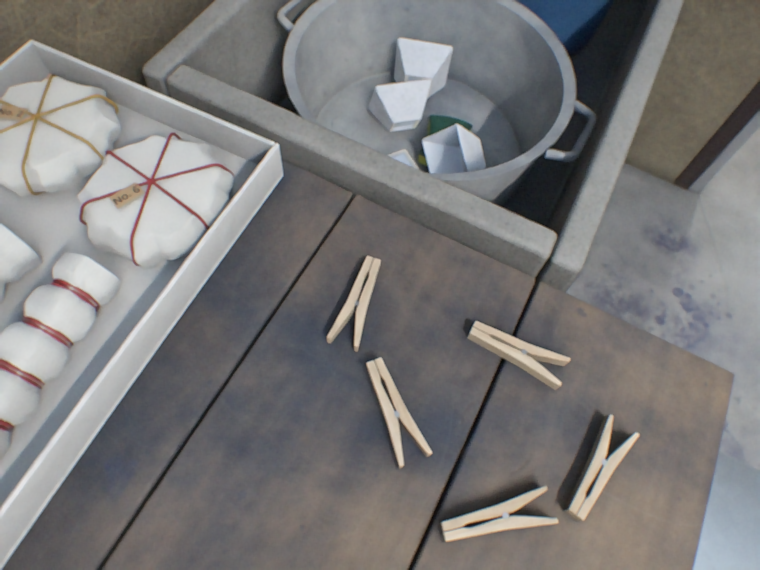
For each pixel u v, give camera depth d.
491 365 0.395
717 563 0.636
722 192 1.532
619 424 0.382
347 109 0.897
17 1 0.477
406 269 0.427
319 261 0.425
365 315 0.406
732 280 1.395
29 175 0.407
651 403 0.390
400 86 0.822
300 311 0.404
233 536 0.331
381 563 0.330
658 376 0.401
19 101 0.428
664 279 1.381
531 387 0.390
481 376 0.391
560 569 0.336
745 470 0.690
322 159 0.589
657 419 0.385
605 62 1.006
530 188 0.854
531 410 0.382
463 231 0.571
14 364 0.328
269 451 0.356
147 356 0.373
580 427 0.379
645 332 0.417
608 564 0.339
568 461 0.367
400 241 0.439
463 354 0.398
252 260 0.422
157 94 0.442
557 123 0.695
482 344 0.398
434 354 0.396
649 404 0.390
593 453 0.363
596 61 1.006
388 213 0.451
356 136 0.871
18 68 0.459
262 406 0.370
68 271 0.355
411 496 0.350
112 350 0.376
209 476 0.346
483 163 0.786
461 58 0.906
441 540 0.339
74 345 0.376
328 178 0.614
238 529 0.333
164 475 0.346
